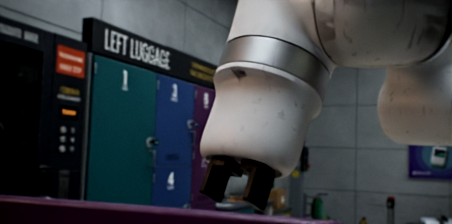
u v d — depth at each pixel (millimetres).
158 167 3269
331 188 7592
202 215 243
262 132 327
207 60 5328
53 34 2329
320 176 7669
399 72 551
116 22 3943
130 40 3013
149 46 3193
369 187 7386
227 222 237
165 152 3345
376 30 325
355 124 7532
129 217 258
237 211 4408
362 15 321
